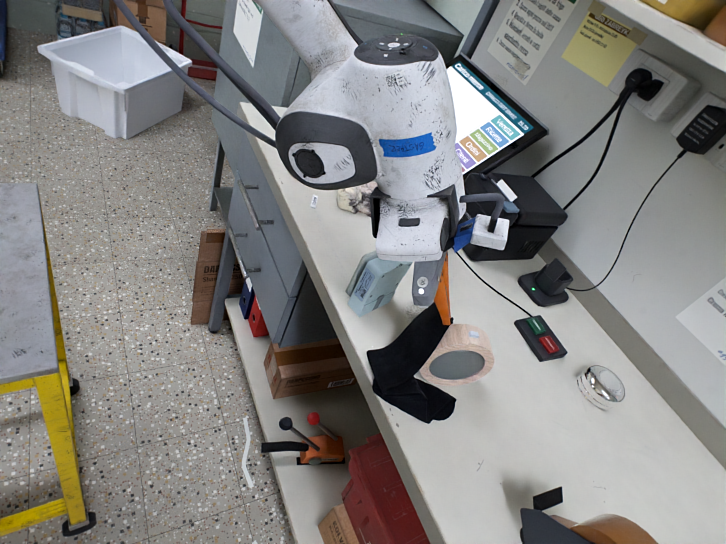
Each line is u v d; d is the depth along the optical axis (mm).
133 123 2239
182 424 1411
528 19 1059
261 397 1344
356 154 412
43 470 1211
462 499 583
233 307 1533
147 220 1939
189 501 1276
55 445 795
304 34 476
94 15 2395
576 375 825
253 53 1334
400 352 674
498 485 615
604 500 658
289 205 876
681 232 823
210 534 1239
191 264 1857
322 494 1215
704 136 694
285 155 441
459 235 496
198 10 2878
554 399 763
